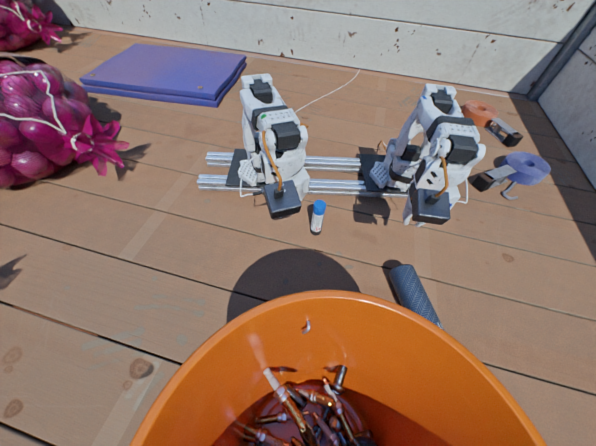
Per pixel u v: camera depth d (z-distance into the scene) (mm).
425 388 231
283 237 573
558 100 923
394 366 252
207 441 231
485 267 547
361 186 642
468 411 195
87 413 368
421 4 941
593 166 732
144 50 1062
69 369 401
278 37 1150
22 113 553
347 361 304
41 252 525
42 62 714
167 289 488
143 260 524
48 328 436
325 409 363
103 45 1221
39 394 379
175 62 999
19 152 549
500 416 172
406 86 1075
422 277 532
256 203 633
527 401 399
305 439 349
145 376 399
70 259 518
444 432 224
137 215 595
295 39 1138
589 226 632
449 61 1050
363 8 995
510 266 551
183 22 1206
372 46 1082
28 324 439
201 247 549
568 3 842
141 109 879
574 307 499
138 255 530
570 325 476
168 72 941
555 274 543
